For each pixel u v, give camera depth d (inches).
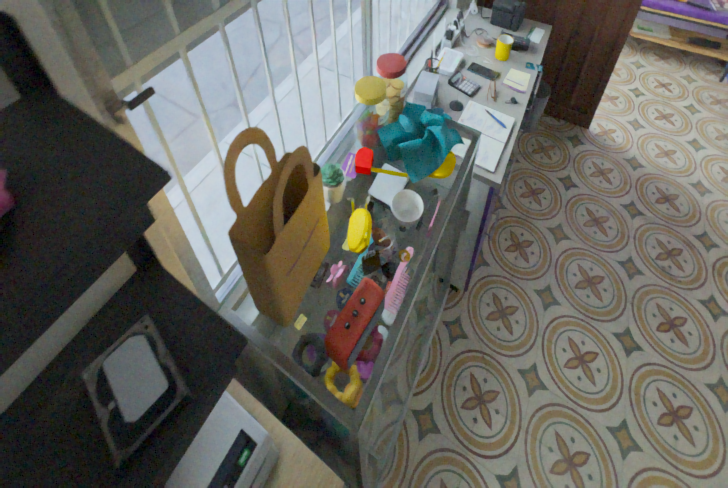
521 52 78.95
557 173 99.37
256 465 30.53
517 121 65.06
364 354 43.23
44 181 14.40
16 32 16.88
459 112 67.00
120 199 13.73
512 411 64.92
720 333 72.31
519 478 59.07
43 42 19.16
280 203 27.72
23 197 13.91
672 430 62.58
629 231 87.42
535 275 80.98
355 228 39.64
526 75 73.40
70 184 14.27
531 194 95.13
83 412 20.93
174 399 20.27
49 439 20.16
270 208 34.57
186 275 32.92
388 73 47.73
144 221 14.30
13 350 11.36
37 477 19.12
